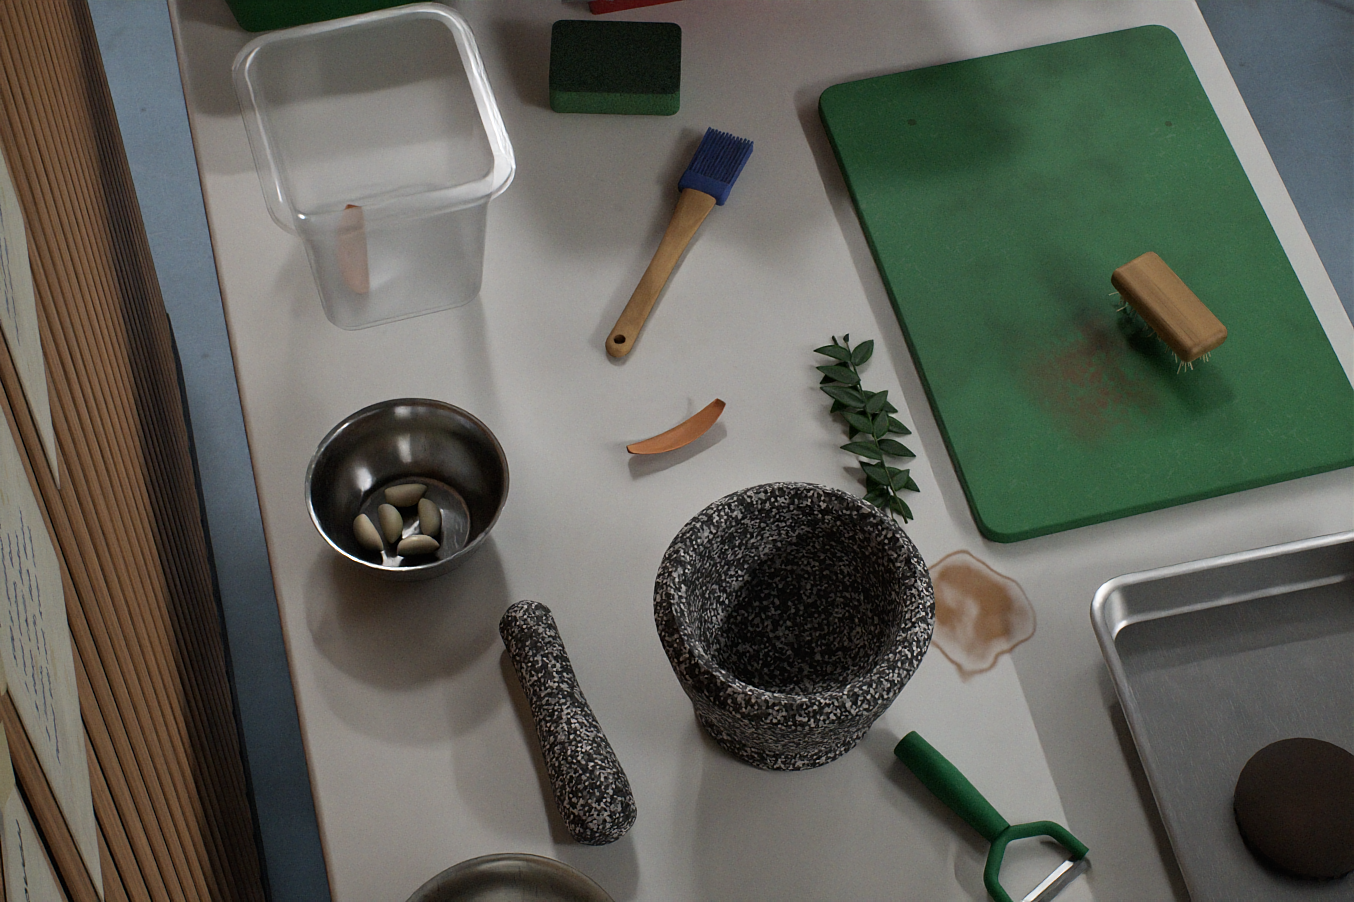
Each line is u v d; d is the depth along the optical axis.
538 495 1.690
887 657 1.500
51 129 1.480
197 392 2.624
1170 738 1.600
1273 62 2.918
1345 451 1.712
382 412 1.663
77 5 2.035
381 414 1.663
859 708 1.481
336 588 1.646
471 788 1.570
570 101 1.863
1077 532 1.685
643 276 1.783
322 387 1.734
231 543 2.525
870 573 1.566
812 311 1.781
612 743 1.590
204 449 2.586
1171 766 1.589
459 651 1.623
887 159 1.844
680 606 1.514
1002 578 1.664
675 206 1.830
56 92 1.579
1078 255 1.799
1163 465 1.702
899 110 1.870
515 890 1.507
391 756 1.581
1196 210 1.825
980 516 1.676
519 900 1.510
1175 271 1.794
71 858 0.886
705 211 1.817
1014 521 1.674
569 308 1.777
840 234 1.819
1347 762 1.579
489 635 1.630
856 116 1.866
